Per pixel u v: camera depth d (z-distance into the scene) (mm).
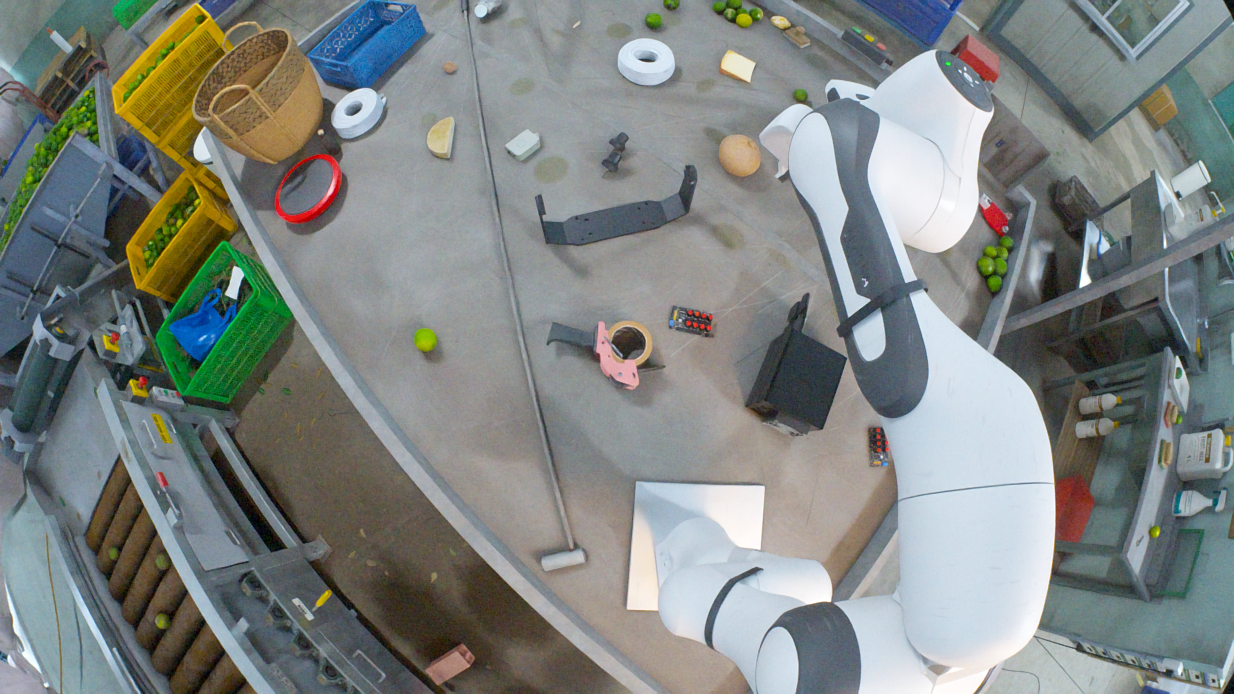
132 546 923
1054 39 1904
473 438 931
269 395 1639
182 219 1637
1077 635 905
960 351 203
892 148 262
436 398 950
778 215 1071
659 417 948
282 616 984
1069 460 1343
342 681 964
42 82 1818
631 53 1136
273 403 1632
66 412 900
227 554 977
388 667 1169
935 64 245
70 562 762
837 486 913
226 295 1513
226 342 1426
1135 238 1227
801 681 207
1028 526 154
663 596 530
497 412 946
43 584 796
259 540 1229
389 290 1009
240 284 1644
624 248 1040
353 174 1092
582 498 906
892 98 299
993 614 147
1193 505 612
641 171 1093
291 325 1717
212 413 1453
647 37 1227
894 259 232
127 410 952
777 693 217
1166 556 634
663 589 539
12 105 1640
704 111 1150
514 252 1034
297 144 1074
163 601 892
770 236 1055
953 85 239
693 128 1132
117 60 2479
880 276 234
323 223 1055
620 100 1153
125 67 2403
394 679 1135
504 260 1008
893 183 271
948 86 242
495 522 890
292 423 1614
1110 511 1106
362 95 1105
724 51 1220
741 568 536
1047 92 2315
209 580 837
